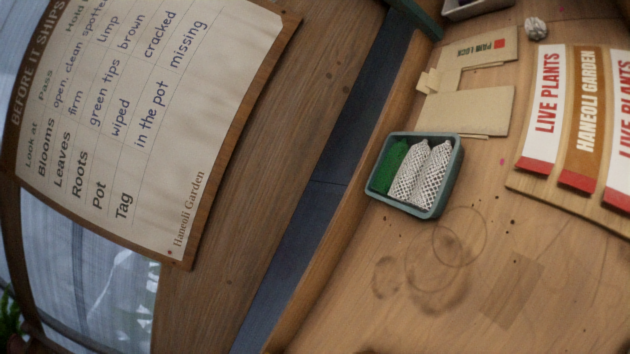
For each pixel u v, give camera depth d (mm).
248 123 401
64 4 172
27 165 231
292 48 389
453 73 342
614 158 72
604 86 76
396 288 315
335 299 433
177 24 299
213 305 465
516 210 191
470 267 223
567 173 128
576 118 121
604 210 80
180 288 430
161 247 388
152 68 308
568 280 104
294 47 389
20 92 181
